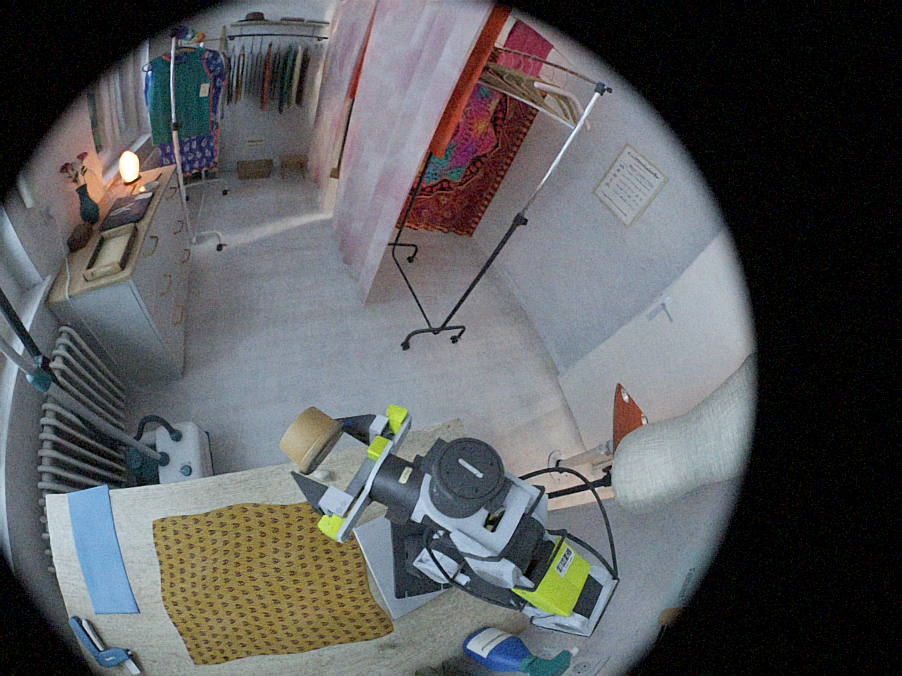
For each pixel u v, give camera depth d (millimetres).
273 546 458
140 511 413
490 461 197
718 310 611
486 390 1735
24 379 443
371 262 1530
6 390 356
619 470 498
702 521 289
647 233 1017
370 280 1614
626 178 987
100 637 231
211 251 1776
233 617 369
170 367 1203
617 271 1342
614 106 734
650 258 1059
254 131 2119
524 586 194
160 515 424
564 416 1816
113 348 921
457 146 1683
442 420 1561
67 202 573
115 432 571
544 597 180
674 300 914
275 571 436
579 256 1616
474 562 206
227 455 1217
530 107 1300
